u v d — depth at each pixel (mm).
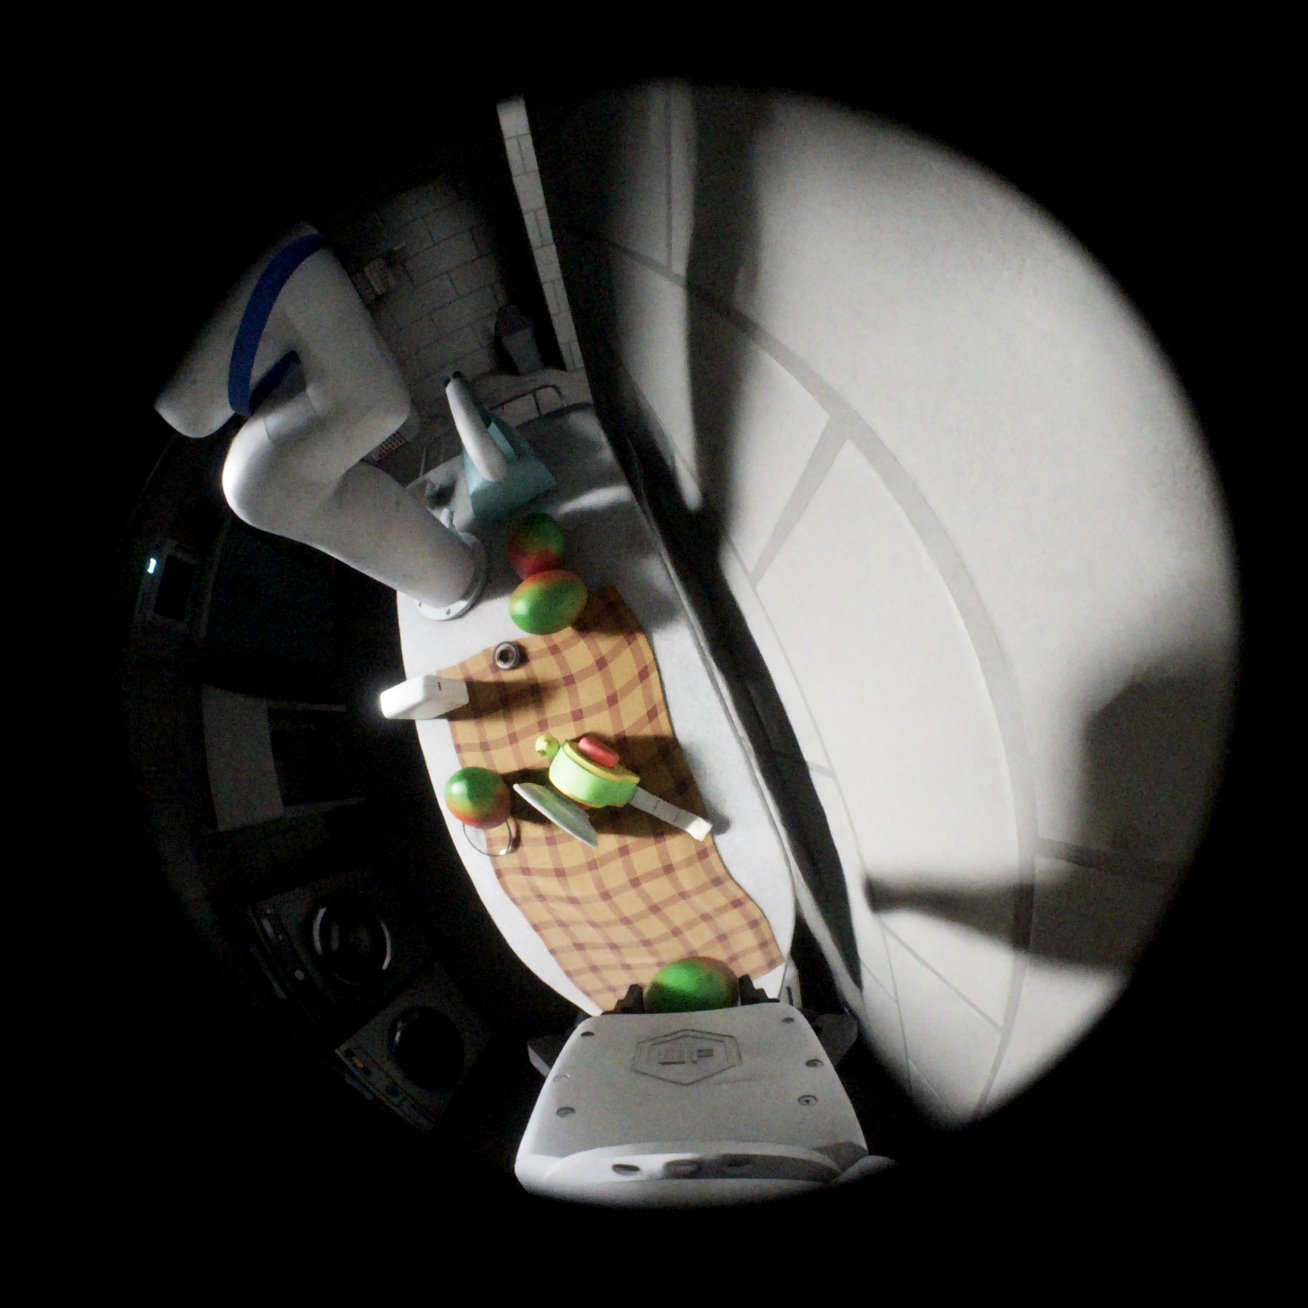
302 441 90
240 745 467
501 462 302
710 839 301
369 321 81
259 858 480
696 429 290
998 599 82
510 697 332
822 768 324
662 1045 61
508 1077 565
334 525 159
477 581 360
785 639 304
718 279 125
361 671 1219
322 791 1065
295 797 885
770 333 126
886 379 85
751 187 52
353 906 642
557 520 380
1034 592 66
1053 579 57
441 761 317
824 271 70
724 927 276
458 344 1355
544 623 278
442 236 572
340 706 1126
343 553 185
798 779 421
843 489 146
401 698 252
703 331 179
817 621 231
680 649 345
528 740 323
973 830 112
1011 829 85
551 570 307
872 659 179
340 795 1070
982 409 57
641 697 334
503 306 1223
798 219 55
